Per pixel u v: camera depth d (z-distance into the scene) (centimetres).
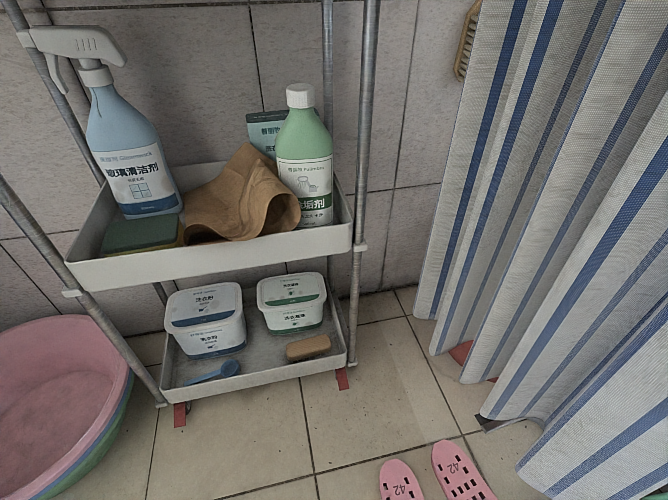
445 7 52.4
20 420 67.4
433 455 63.1
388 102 60.3
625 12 22.6
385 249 85.2
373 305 91.9
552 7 26.5
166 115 53.6
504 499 59.8
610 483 38.1
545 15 26.8
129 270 42.2
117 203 51.7
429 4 51.7
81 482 61.9
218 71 51.3
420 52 55.9
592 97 26.1
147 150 47.1
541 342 39.0
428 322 87.7
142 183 49.6
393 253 86.5
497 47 35.1
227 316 65.7
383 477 60.7
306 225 48.9
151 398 73.3
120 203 51.1
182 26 46.7
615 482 37.6
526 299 43.2
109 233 46.8
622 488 37.6
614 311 35.4
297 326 75.0
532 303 44.6
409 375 77.0
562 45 28.6
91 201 60.0
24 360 70.3
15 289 68.5
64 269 40.8
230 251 43.8
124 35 46.0
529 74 29.7
